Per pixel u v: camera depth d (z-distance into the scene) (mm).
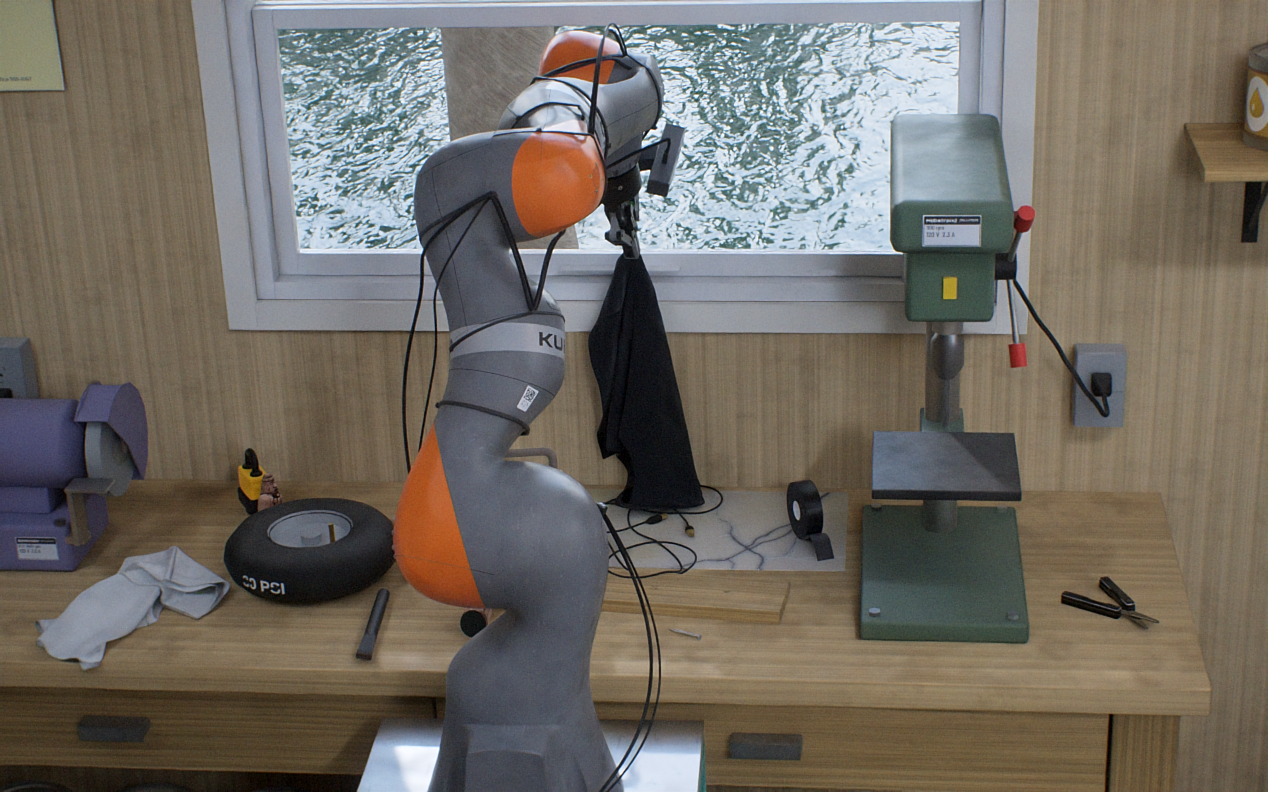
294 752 2975
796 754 2856
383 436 3378
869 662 2832
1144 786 2849
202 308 3326
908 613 2887
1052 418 3246
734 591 2985
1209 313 3156
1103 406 3180
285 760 2981
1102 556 3082
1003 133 3073
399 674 2859
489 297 2529
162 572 3088
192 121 3210
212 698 2955
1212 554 3304
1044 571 3047
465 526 2458
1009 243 2674
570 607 2498
